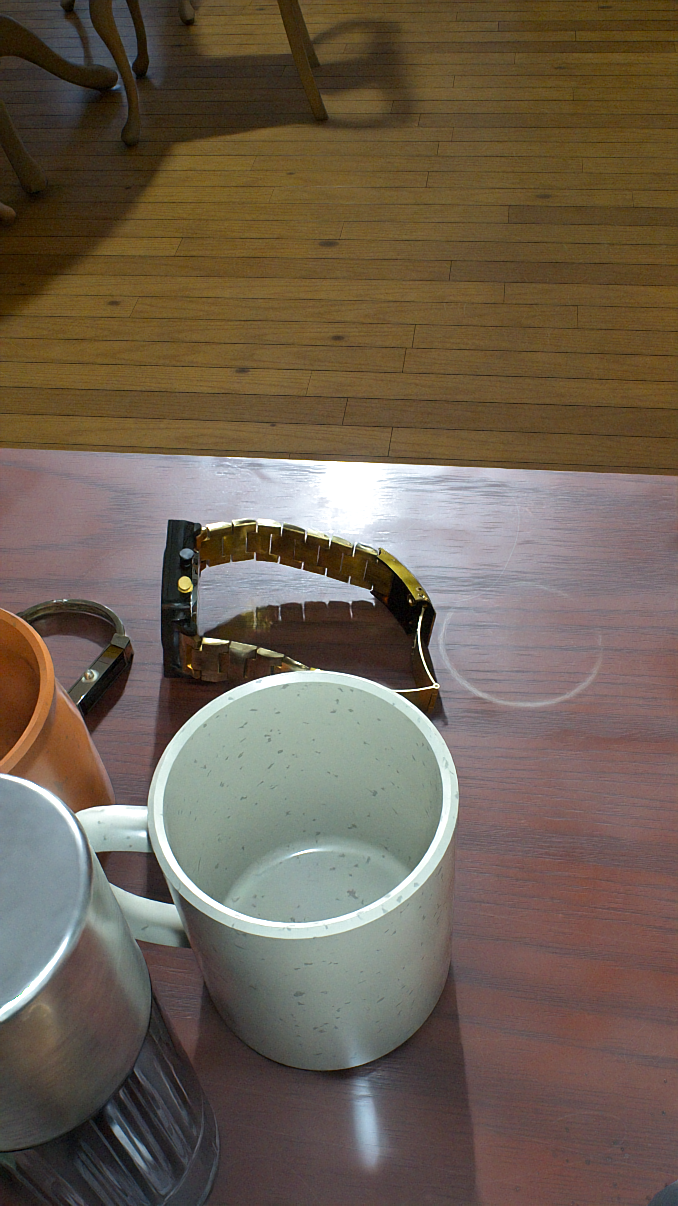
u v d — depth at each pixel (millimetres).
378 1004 295
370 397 2003
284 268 2333
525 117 2775
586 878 366
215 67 3124
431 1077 325
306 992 279
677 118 2724
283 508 502
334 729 323
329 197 2541
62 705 329
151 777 405
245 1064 331
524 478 506
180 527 425
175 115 2911
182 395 2042
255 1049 326
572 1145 309
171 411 2010
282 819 357
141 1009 226
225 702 303
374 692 303
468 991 342
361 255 2351
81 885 193
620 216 2403
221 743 312
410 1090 323
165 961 355
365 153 2686
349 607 457
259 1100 323
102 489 519
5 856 198
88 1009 199
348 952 264
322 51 3158
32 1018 184
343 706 314
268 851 366
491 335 2116
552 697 419
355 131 2776
